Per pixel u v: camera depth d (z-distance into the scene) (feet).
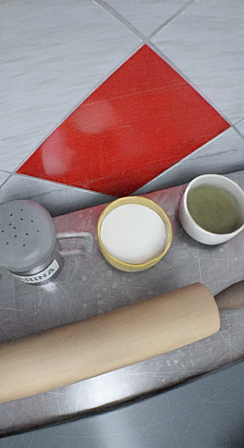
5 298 1.158
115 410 0.957
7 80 0.714
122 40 0.707
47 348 0.889
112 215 1.209
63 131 0.971
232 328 1.159
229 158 1.516
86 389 1.050
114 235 1.178
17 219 0.897
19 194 1.237
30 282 1.087
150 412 0.959
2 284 1.178
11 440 0.894
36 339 0.922
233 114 1.155
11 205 0.921
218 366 1.101
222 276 1.238
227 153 1.458
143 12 0.644
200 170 1.549
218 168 1.590
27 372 0.853
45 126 0.921
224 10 0.684
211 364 1.103
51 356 0.875
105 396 1.044
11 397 0.860
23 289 1.176
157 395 0.984
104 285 1.201
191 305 0.957
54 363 0.869
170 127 1.126
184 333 0.936
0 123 0.844
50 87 0.784
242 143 1.404
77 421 0.937
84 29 0.647
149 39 0.729
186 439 0.926
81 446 0.904
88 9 0.600
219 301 1.032
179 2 0.638
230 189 1.276
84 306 1.166
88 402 1.032
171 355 1.111
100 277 1.212
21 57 0.665
